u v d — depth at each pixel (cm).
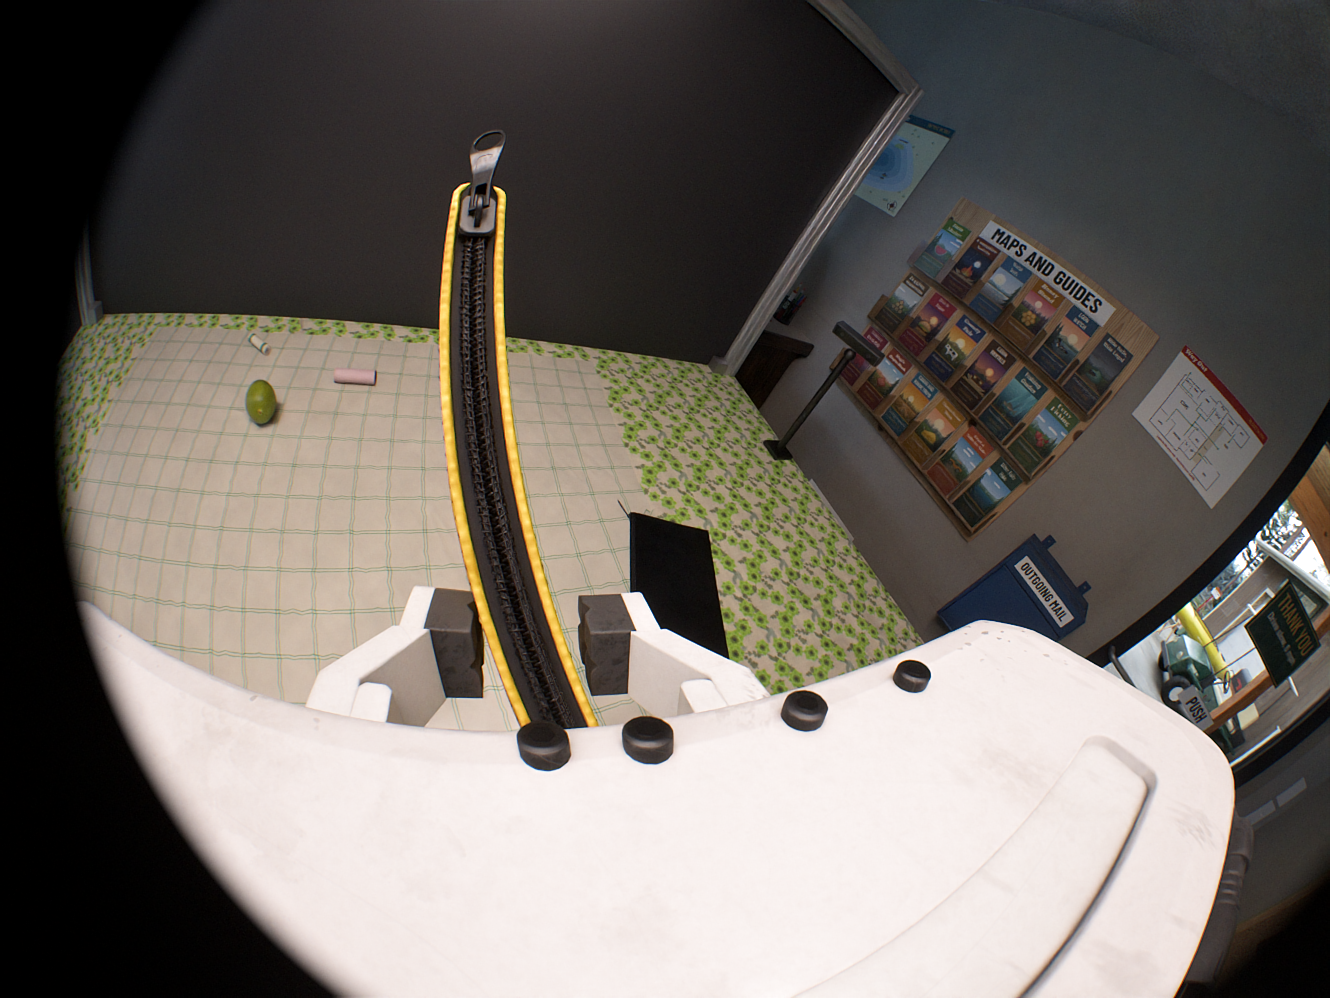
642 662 7.0
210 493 17.2
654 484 72.5
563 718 5.6
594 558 54.4
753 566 70.6
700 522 71.8
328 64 18.9
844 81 71.4
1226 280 62.0
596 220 71.3
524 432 63.2
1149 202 76.4
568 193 64.1
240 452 23.8
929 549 128.0
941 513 126.1
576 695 6.1
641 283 87.8
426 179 45.9
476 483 6.1
